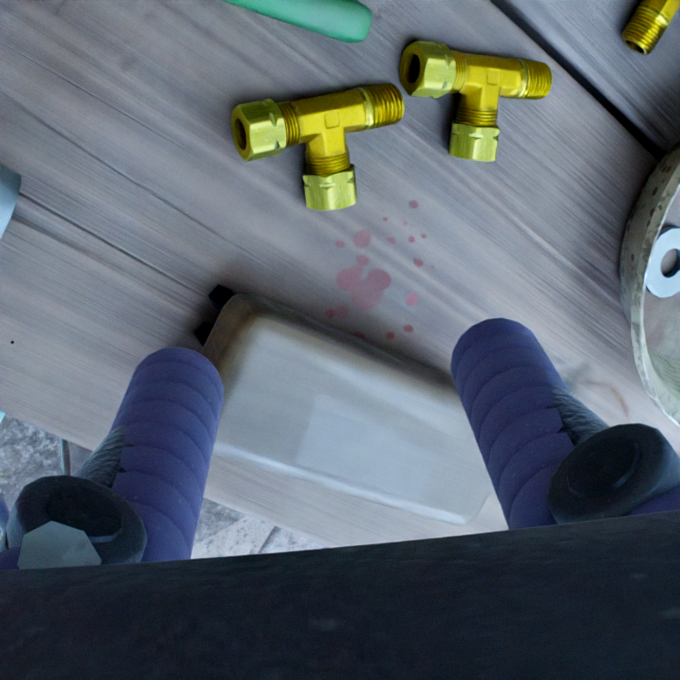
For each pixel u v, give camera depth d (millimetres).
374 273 337
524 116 340
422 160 328
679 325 408
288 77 297
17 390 295
